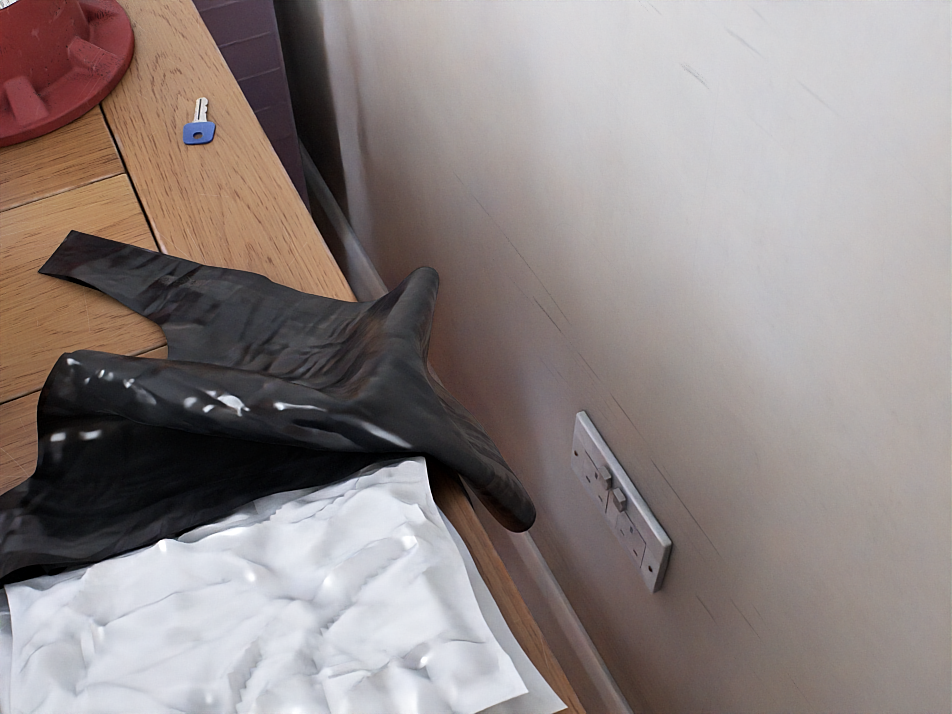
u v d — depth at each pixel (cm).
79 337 66.0
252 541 52.6
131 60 82.9
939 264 46.1
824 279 54.3
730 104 56.3
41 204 73.2
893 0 43.0
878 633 61.7
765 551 71.4
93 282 67.7
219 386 55.7
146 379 55.2
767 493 68.2
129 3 87.6
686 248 66.4
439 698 45.6
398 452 57.1
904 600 58.0
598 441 91.8
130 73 81.9
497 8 79.8
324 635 48.4
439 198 111.2
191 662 47.4
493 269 103.2
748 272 60.8
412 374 58.2
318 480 56.3
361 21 114.2
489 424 125.4
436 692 45.6
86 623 49.4
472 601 49.8
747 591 76.2
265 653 47.6
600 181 74.3
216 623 49.3
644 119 65.4
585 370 90.2
